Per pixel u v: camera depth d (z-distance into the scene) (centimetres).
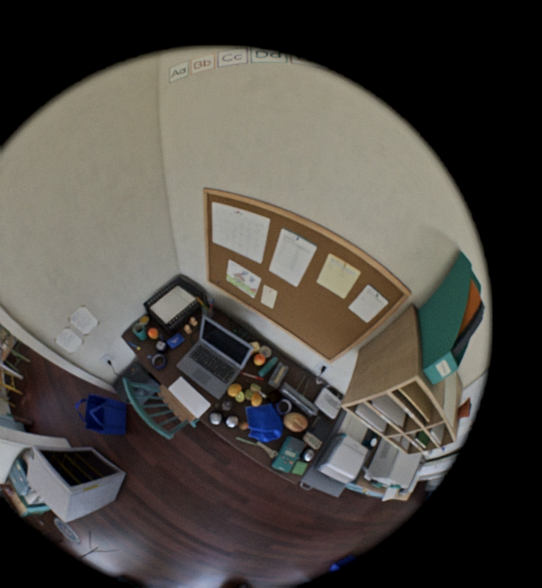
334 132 17.2
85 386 156.9
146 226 82.5
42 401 134.9
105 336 102.6
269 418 83.0
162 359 104.0
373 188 22.7
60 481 40.1
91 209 52.1
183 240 99.6
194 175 59.3
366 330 52.7
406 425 27.8
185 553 51.0
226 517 87.8
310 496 92.5
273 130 27.6
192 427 143.0
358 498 70.4
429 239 16.0
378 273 37.4
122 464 114.8
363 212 30.3
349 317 56.4
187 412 112.1
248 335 110.3
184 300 120.1
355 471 52.3
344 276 48.3
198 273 114.3
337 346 69.9
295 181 38.6
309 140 24.4
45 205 32.6
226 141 39.0
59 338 71.0
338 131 16.0
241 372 99.4
